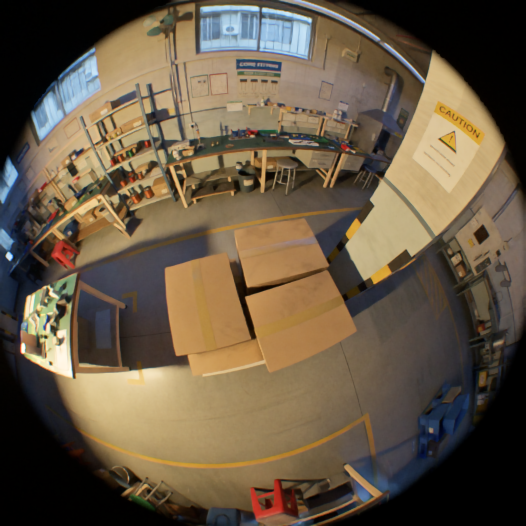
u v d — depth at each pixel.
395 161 0.425
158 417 0.767
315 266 0.790
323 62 0.882
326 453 0.627
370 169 2.157
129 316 1.239
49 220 0.989
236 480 0.446
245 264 0.779
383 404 0.839
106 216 1.611
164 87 0.897
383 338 1.223
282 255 0.813
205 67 0.845
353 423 0.787
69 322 0.479
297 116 1.727
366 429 0.714
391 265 0.607
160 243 1.708
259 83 1.212
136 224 1.870
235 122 1.690
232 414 0.895
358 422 0.783
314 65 0.942
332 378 1.065
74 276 0.645
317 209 2.101
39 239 0.838
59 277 1.291
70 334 0.448
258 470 0.547
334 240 1.829
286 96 1.438
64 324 0.458
